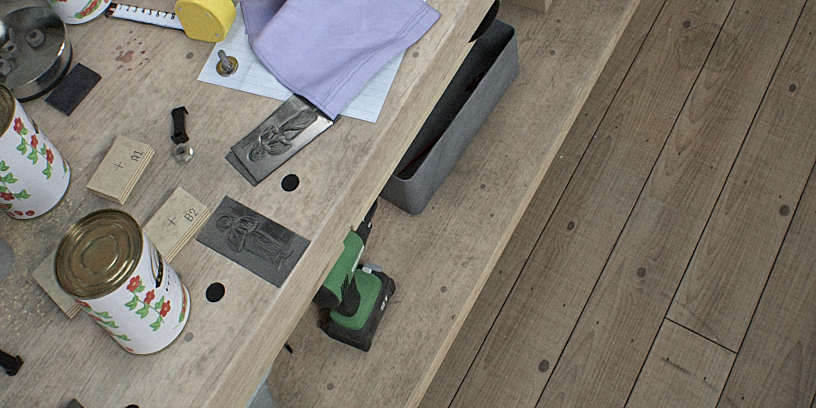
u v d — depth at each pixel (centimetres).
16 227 85.6
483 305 173.0
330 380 143.4
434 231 154.3
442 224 154.8
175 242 80.6
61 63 93.1
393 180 149.4
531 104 164.8
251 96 89.5
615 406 159.4
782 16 197.0
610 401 160.0
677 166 182.0
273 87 89.5
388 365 143.2
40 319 80.1
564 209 180.9
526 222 180.7
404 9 91.0
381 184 101.7
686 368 160.9
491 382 165.0
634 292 169.7
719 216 175.0
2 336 79.8
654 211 177.7
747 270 168.6
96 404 75.1
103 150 88.8
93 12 97.5
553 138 160.4
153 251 71.6
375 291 143.1
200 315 77.8
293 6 90.3
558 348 166.4
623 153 185.5
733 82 190.2
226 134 87.5
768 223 172.8
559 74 167.2
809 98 185.5
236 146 85.8
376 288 143.3
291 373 145.0
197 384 74.6
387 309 148.2
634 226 176.7
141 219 83.9
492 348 168.3
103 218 71.3
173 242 80.6
